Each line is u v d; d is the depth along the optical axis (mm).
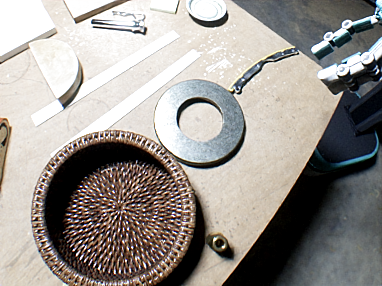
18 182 203
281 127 382
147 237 207
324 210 892
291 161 336
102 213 213
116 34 447
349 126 1032
